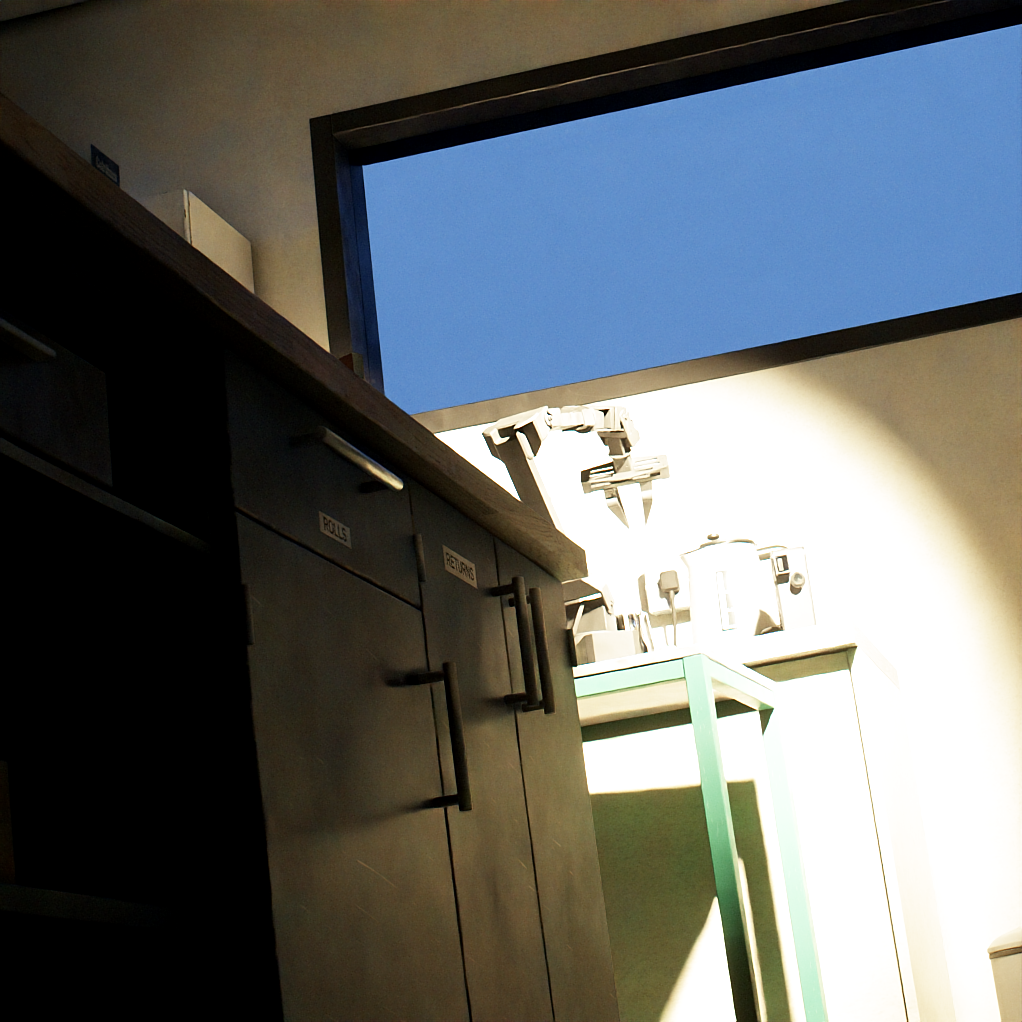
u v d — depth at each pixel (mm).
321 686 2058
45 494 1690
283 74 5187
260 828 1844
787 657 3896
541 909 2594
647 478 3981
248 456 2010
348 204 5114
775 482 4637
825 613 4521
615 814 3866
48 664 1919
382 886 2090
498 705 2616
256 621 1938
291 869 1881
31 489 1674
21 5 5313
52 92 5288
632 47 5046
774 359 4726
